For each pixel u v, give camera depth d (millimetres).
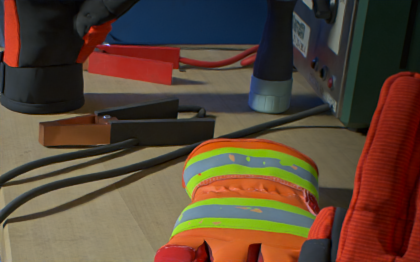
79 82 1017
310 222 714
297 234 695
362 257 365
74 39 983
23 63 986
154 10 1357
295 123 1017
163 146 939
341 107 978
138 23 1362
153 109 983
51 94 1001
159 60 1174
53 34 972
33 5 965
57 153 908
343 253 370
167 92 1094
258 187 769
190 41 1381
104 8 965
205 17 1370
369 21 939
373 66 957
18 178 849
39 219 776
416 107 369
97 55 1136
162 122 931
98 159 900
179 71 1171
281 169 798
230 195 748
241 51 1265
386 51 952
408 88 373
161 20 1364
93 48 996
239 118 1024
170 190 842
